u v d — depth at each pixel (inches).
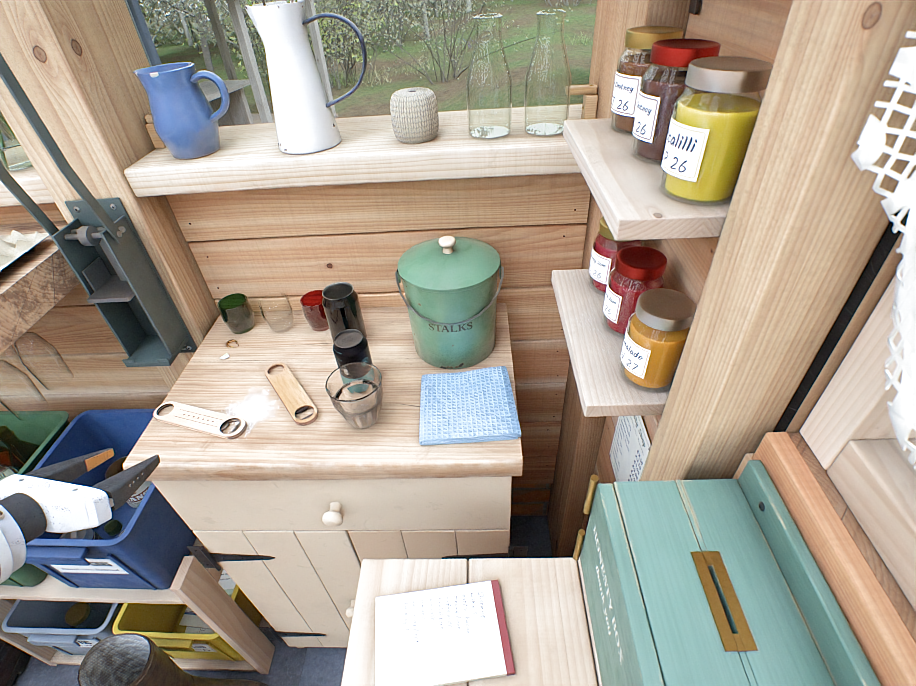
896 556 12.60
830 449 15.12
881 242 12.47
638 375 21.44
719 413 16.88
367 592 22.99
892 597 12.44
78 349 44.04
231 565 38.00
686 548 15.83
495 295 31.03
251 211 34.71
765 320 14.18
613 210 16.27
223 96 29.16
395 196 33.77
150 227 32.44
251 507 32.21
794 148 11.78
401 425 29.96
